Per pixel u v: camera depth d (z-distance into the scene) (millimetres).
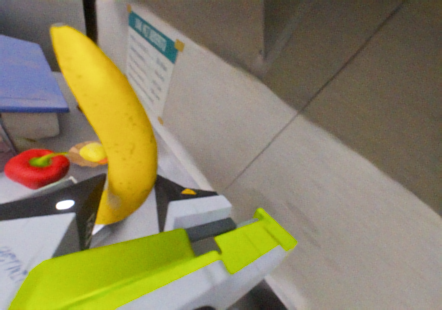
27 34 457
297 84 162
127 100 61
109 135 63
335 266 183
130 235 269
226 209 77
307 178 181
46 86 299
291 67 161
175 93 322
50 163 242
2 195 218
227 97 232
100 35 572
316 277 205
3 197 217
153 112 417
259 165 224
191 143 329
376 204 141
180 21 257
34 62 336
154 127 426
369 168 138
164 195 77
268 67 175
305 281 219
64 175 268
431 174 112
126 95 61
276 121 189
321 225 183
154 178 94
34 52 366
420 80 104
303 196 190
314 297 215
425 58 100
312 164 173
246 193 257
